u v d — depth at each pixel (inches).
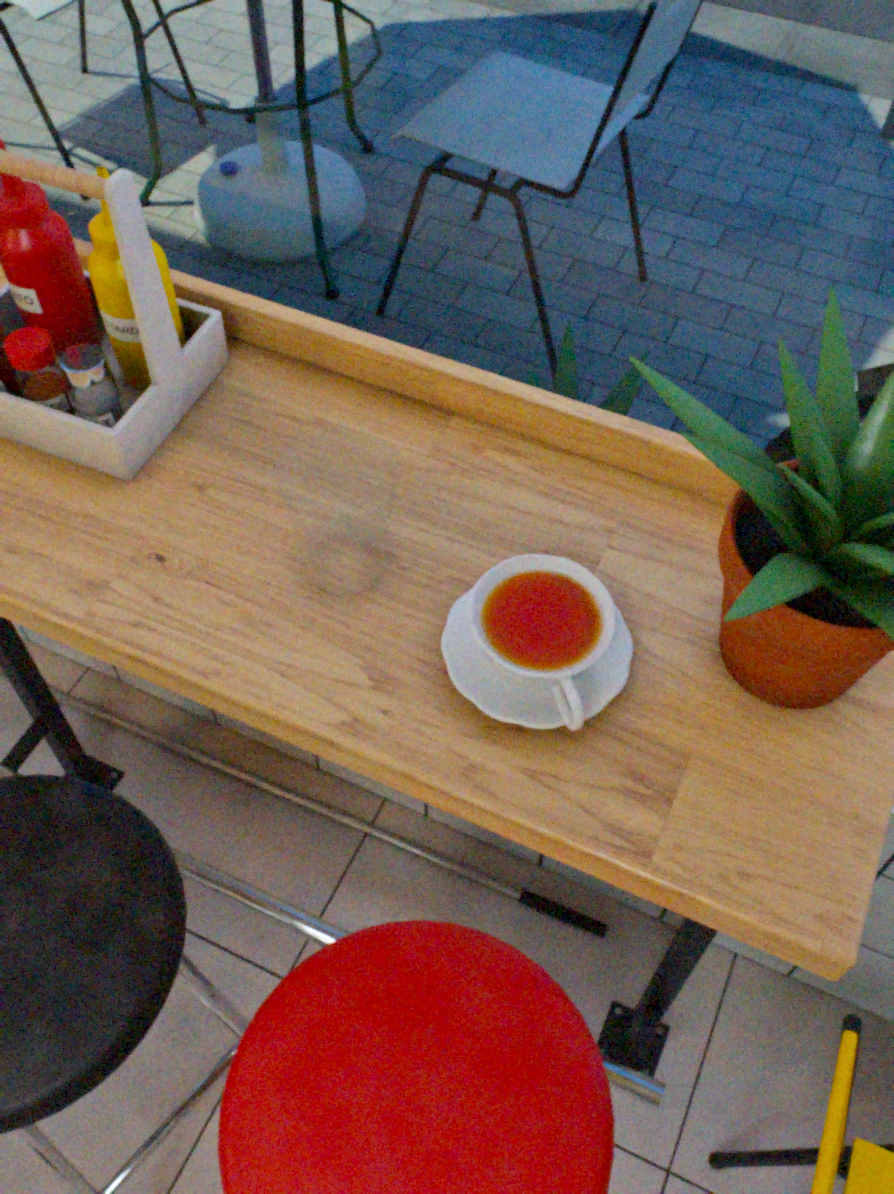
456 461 36.08
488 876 65.80
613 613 29.48
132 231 31.01
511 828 28.89
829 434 26.79
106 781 69.78
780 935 26.73
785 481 27.97
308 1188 32.92
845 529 27.55
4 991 36.27
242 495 35.05
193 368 36.70
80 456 35.36
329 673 31.03
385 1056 35.16
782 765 29.44
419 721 30.12
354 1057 35.14
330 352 37.84
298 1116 34.10
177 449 36.25
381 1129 33.86
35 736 61.52
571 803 28.70
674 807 28.66
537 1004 36.40
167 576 33.07
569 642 29.32
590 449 35.81
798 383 26.32
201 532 34.11
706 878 27.50
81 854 39.21
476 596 29.87
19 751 60.92
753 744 29.81
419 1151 33.50
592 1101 34.68
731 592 27.57
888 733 30.07
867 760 29.56
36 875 38.69
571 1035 35.88
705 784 29.07
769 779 29.18
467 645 31.17
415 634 31.87
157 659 31.28
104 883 38.59
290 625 32.01
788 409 26.38
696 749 29.70
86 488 35.16
